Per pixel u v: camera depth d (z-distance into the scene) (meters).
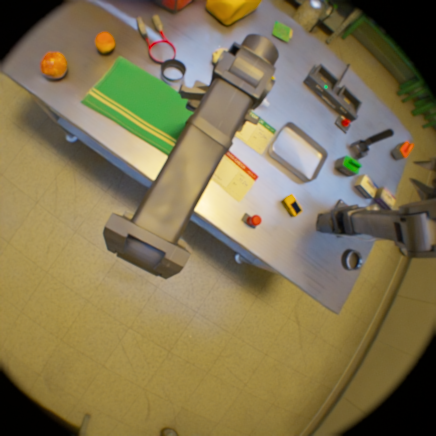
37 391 1.180
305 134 0.655
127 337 1.332
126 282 1.355
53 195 1.299
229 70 0.245
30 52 0.532
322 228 0.648
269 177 0.652
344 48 1.866
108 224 0.203
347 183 0.710
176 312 1.404
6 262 1.213
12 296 1.206
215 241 1.486
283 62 0.693
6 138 1.253
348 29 1.757
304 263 0.657
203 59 0.635
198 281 1.446
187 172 0.225
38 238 1.265
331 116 0.716
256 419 1.461
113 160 1.153
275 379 1.510
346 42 1.882
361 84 0.761
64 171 1.321
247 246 0.624
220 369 1.435
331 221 0.617
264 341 1.511
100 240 1.341
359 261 0.680
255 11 0.689
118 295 1.340
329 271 0.674
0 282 1.196
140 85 0.589
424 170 1.981
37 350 1.211
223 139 0.232
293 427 1.516
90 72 0.566
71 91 0.553
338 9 1.699
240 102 0.242
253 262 1.267
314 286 0.659
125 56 0.588
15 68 0.521
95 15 0.577
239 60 0.241
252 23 0.681
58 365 1.231
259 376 1.487
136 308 1.357
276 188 0.654
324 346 1.607
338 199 0.697
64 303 1.271
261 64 0.245
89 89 0.563
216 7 0.607
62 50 0.552
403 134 0.792
